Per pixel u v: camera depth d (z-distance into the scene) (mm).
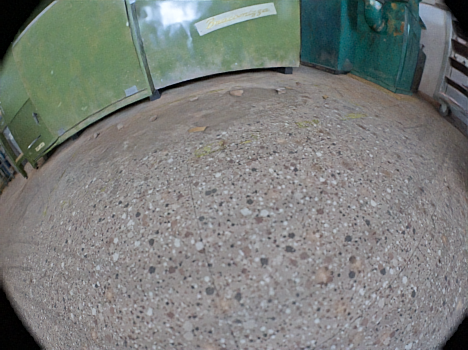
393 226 163
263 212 216
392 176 232
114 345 70
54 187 301
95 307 103
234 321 119
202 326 114
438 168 221
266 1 491
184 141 365
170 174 286
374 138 328
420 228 143
